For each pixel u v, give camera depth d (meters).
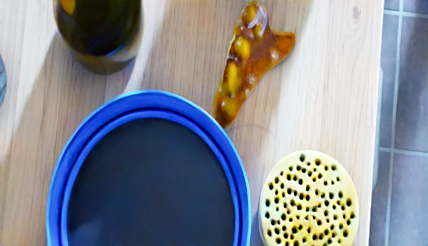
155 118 1.039
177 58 1.050
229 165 1.026
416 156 1.924
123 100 1.022
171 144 1.035
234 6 1.057
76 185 1.032
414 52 1.950
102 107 1.010
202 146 1.036
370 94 1.043
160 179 1.029
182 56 1.050
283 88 1.045
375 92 1.043
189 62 1.050
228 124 1.035
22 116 1.044
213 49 1.051
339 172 1.016
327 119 1.040
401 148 1.927
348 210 1.010
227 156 1.025
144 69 1.049
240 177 1.014
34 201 1.033
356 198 1.012
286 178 1.018
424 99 1.938
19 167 1.037
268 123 1.040
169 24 1.055
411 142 1.928
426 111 1.935
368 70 1.046
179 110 1.030
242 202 1.017
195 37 1.053
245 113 1.042
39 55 1.052
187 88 1.046
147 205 1.025
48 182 1.035
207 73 1.048
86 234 1.024
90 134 1.030
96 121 1.024
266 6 1.056
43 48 1.053
